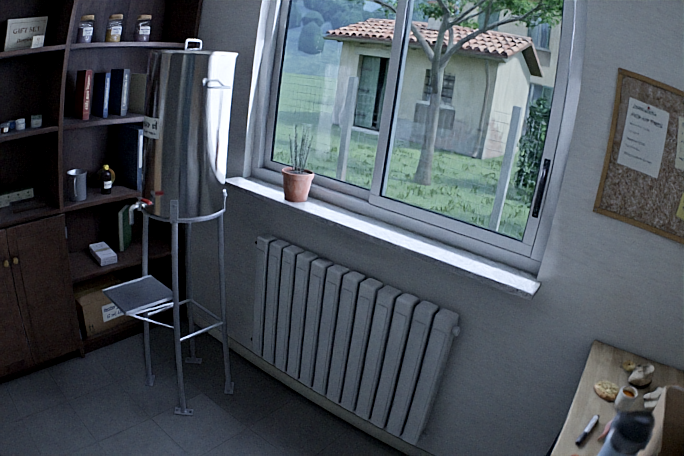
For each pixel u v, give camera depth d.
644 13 1.008
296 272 1.898
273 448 1.818
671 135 1.057
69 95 1.926
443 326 1.542
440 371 1.610
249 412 2.016
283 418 2.017
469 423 1.676
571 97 1.281
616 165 1.193
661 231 1.130
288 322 2.002
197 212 1.677
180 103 1.505
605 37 1.123
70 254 2.186
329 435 1.953
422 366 1.627
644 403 0.944
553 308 1.405
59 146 1.704
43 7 1.561
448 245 1.631
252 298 2.282
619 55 1.111
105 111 1.942
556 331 1.411
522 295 1.343
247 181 2.083
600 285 1.295
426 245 1.601
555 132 1.342
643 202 1.159
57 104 1.656
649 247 1.175
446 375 1.700
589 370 1.140
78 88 1.868
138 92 2.107
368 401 1.812
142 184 1.667
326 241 1.918
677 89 1.001
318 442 1.899
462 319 1.617
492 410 1.606
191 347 2.261
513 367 1.527
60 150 1.715
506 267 1.500
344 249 1.871
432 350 1.583
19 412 1.498
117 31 1.850
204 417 1.919
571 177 1.296
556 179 1.368
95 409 1.755
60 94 1.621
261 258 2.009
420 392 1.649
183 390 1.879
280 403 2.117
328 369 1.924
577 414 0.949
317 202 1.913
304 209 1.800
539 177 1.405
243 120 2.073
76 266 2.078
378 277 1.799
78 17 1.780
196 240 2.478
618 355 1.221
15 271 1.616
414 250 1.543
